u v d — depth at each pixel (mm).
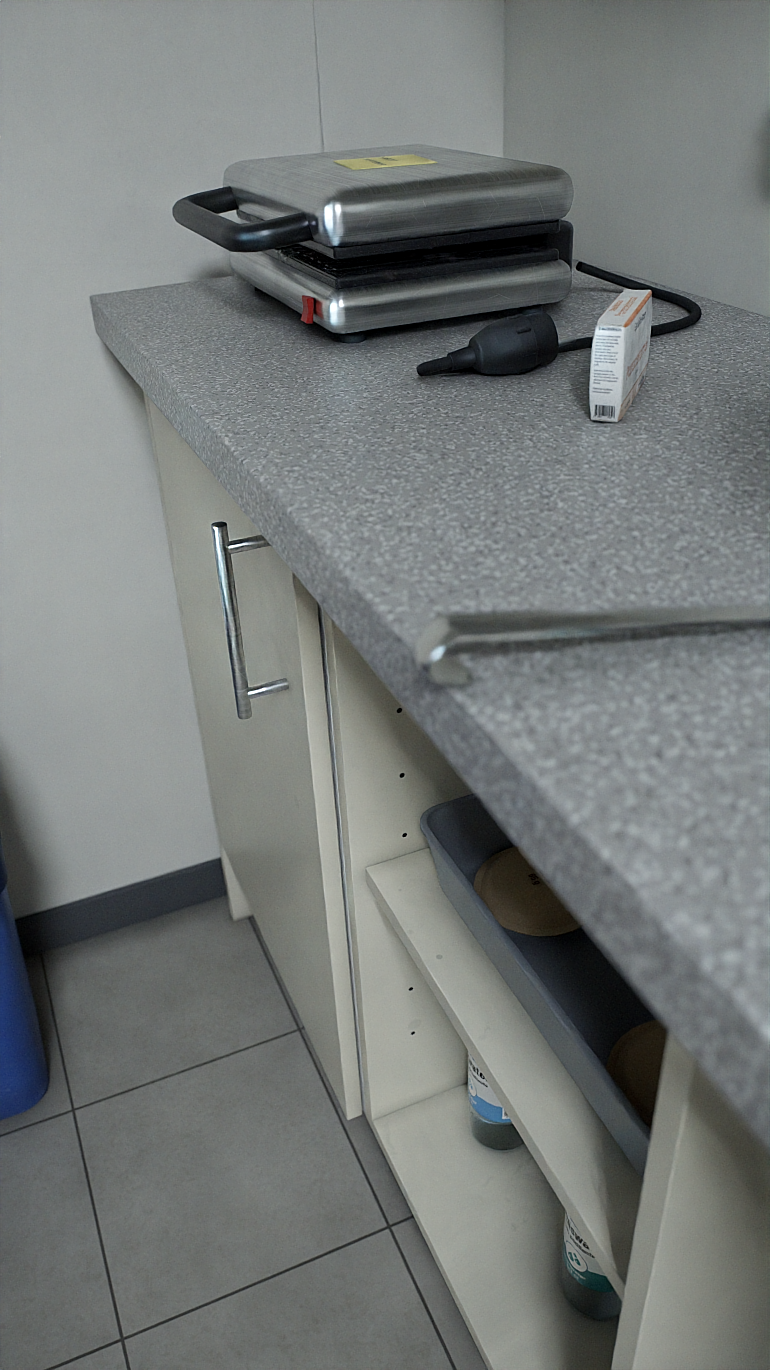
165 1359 1040
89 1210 1181
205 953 1508
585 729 386
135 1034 1390
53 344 1137
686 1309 560
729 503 553
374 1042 1015
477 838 872
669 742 376
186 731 1448
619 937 332
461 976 787
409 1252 1124
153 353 866
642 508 552
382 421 690
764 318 875
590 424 667
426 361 806
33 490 1206
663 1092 460
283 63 1090
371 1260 1119
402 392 742
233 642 806
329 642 779
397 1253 1124
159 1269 1120
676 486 575
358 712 810
